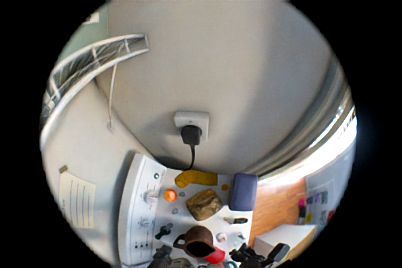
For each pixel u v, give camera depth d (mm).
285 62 101
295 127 246
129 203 228
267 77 151
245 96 210
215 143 416
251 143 382
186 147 486
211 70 173
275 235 337
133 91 229
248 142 378
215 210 303
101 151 244
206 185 440
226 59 146
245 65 147
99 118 230
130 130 430
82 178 113
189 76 191
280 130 281
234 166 676
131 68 166
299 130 220
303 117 194
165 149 553
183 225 300
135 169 326
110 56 112
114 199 256
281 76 133
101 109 234
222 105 247
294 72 106
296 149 254
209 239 175
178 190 425
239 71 162
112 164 304
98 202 149
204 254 117
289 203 723
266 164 474
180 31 103
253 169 602
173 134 399
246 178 355
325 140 88
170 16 71
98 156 224
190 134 261
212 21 81
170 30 100
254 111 242
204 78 191
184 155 586
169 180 458
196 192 418
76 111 107
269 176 431
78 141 125
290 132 276
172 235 254
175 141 448
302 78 102
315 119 130
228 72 170
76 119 112
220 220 312
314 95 109
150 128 385
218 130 339
